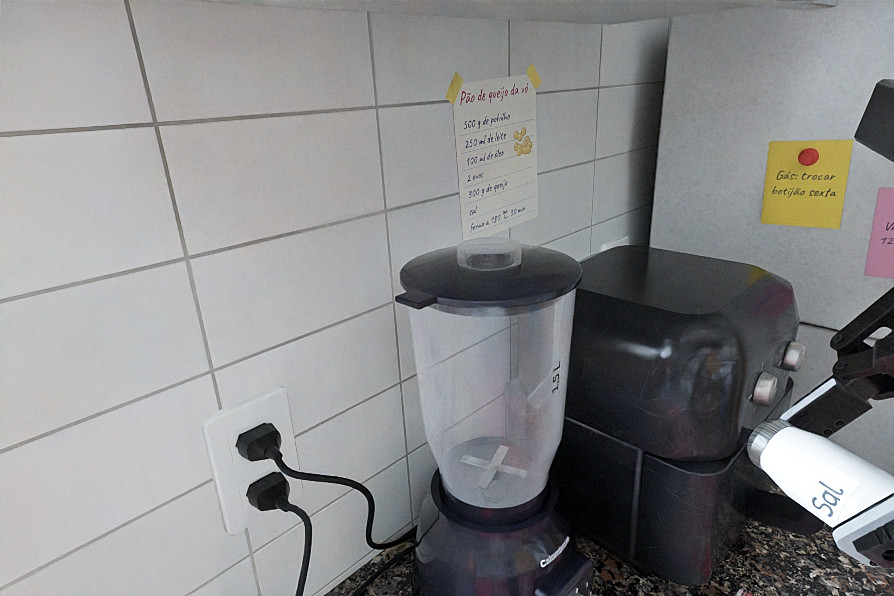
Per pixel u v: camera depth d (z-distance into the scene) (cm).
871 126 21.4
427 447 69.9
